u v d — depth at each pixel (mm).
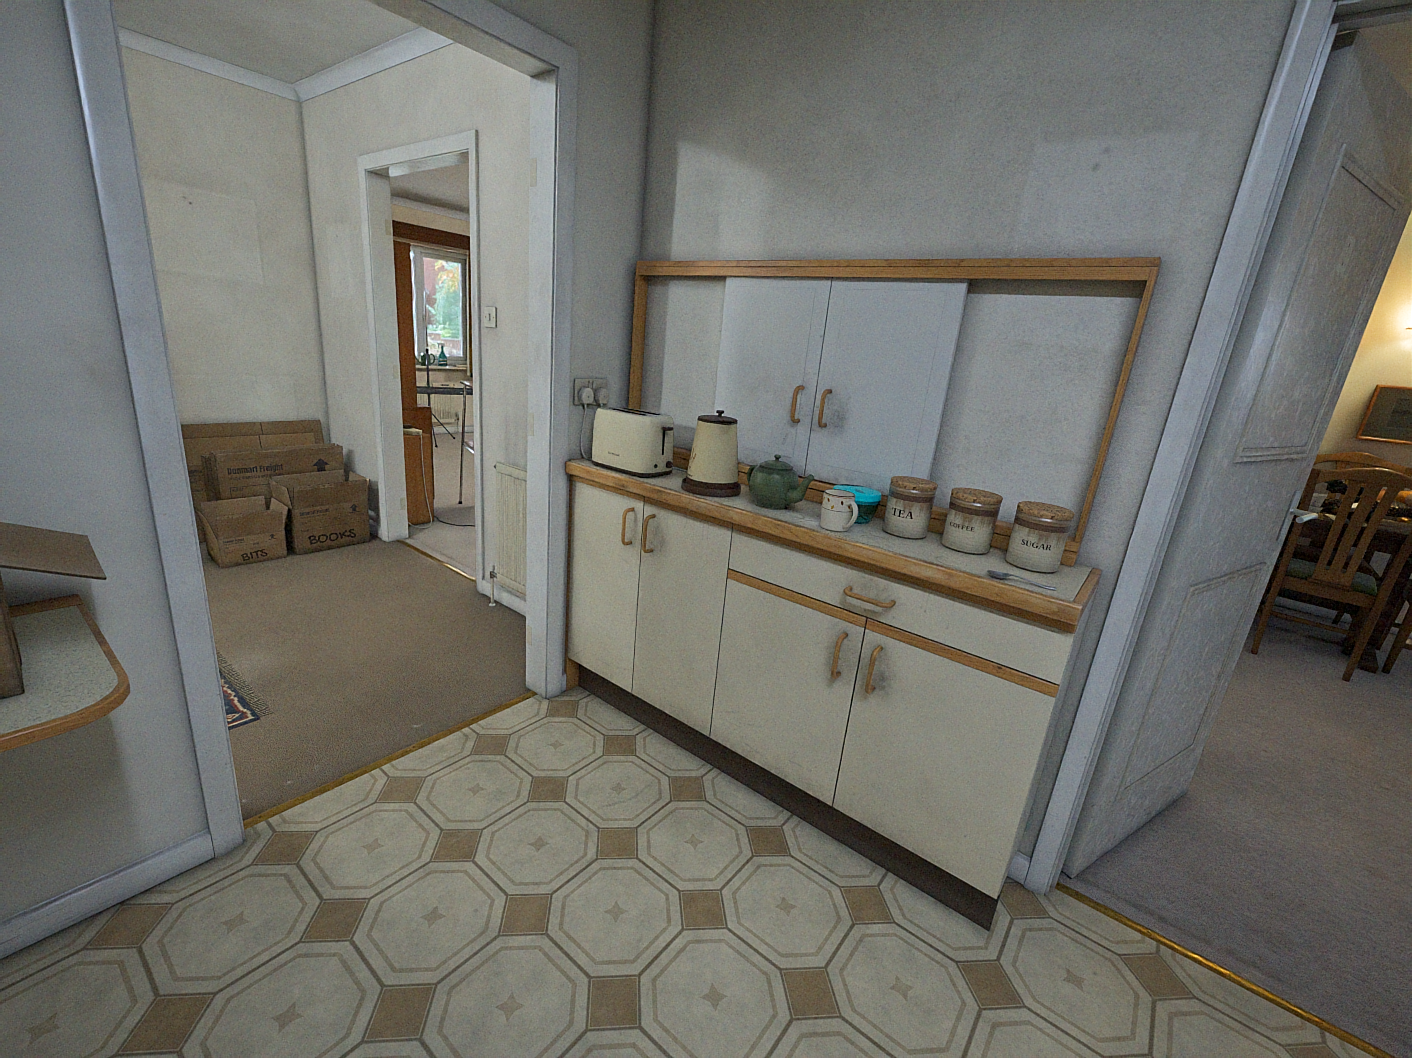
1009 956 1462
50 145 1046
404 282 3954
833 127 1643
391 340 3473
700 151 1911
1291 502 1755
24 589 1156
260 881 1476
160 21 2758
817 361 1753
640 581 1998
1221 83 1171
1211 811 2031
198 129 3183
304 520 3403
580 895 1517
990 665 1345
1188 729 1883
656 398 2202
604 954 1378
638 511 1948
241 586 2991
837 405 1737
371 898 1459
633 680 2107
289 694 2196
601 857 1633
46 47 1017
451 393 6807
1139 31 1231
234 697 2143
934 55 1465
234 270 3440
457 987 1282
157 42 2962
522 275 2544
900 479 1543
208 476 3350
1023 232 1414
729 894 1558
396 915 1423
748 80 1771
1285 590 3569
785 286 1774
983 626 1342
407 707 2184
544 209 1847
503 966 1332
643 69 1952
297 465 3585
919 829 1525
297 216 3605
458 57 2556
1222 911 1645
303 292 3723
